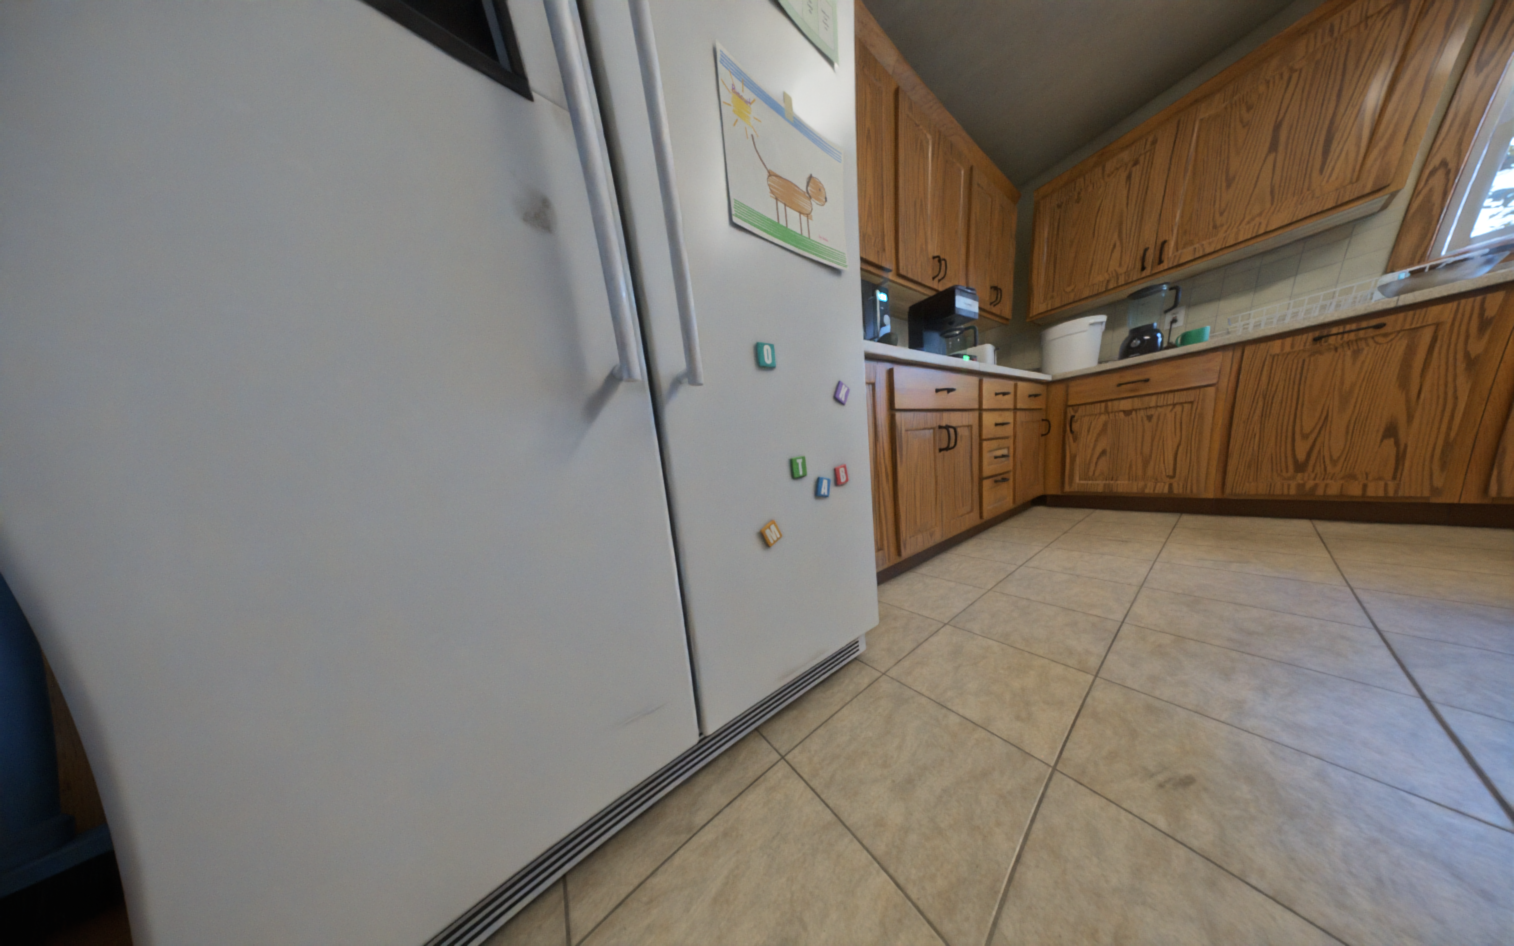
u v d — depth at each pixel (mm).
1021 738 664
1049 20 1830
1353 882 495
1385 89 1751
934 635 1011
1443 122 1848
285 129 324
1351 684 791
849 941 431
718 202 552
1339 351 1662
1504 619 1012
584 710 467
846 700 786
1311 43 1842
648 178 487
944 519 1527
